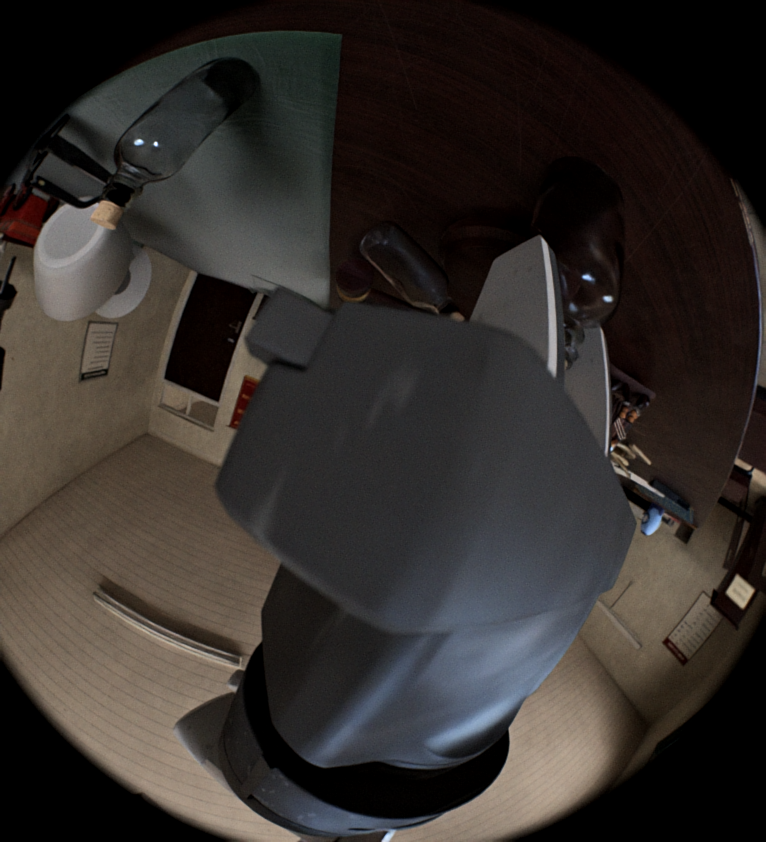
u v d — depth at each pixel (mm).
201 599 1444
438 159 82
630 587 1852
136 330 1989
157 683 587
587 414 59
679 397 118
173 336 2701
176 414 3041
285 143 90
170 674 714
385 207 148
